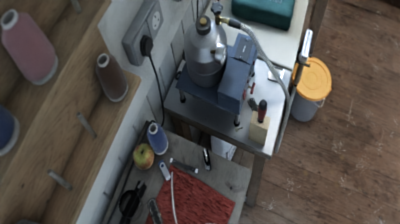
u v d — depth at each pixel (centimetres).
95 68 69.7
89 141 69.0
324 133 191.1
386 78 205.0
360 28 227.0
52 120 59.2
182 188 93.0
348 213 167.6
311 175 179.9
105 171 89.1
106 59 67.2
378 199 168.9
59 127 61.9
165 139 96.2
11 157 41.6
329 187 175.5
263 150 106.9
